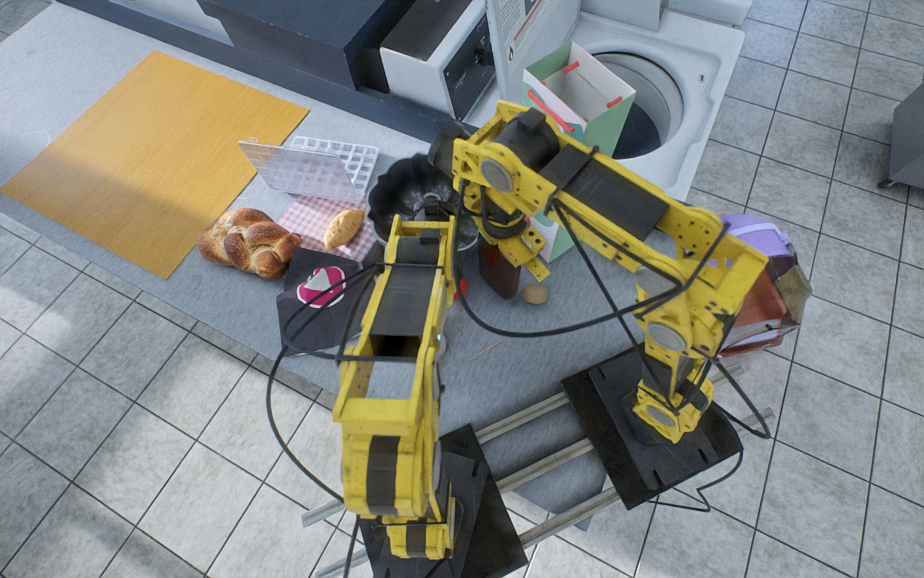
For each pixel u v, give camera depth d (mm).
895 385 1660
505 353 832
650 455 718
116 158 1056
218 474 1608
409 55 897
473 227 943
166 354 1801
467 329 854
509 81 954
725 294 362
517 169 419
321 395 1713
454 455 727
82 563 1505
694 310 407
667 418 596
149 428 1682
